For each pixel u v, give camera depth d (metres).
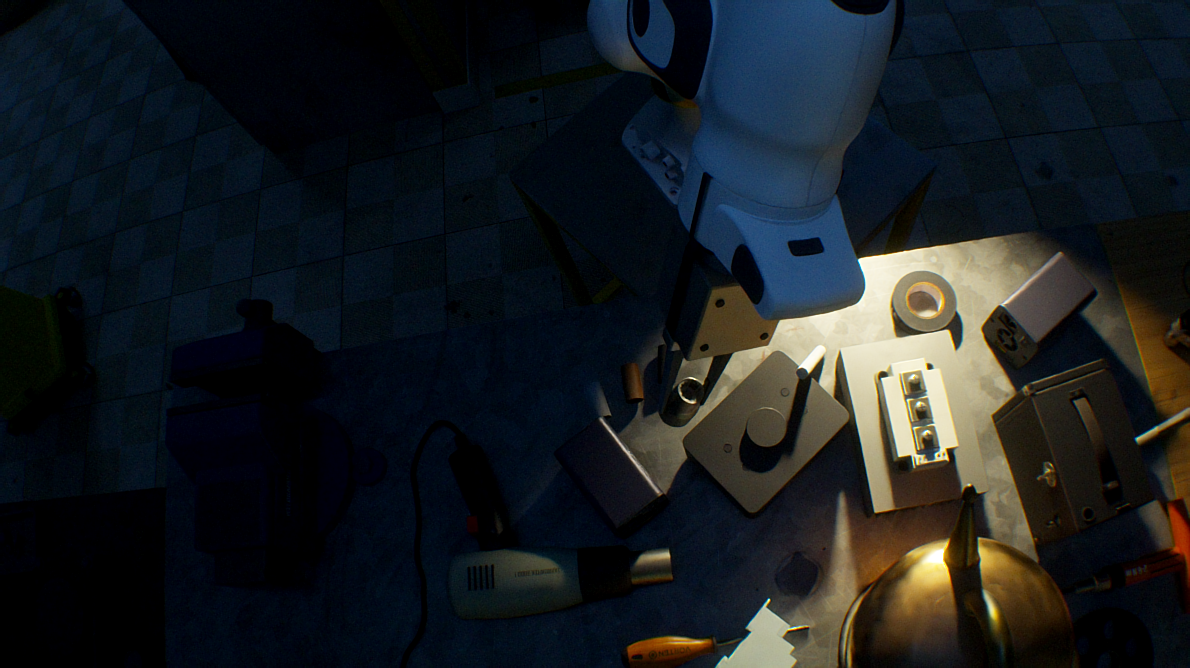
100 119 2.557
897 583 0.532
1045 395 0.634
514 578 0.722
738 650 0.696
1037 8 1.919
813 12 0.321
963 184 1.785
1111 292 0.758
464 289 1.959
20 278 2.372
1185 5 1.827
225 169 2.293
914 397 0.703
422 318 1.955
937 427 0.688
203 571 0.863
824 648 0.706
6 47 3.006
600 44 0.766
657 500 0.723
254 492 0.740
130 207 2.341
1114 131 1.746
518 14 2.258
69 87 2.698
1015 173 1.766
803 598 0.727
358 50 1.903
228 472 0.755
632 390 0.814
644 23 0.422
